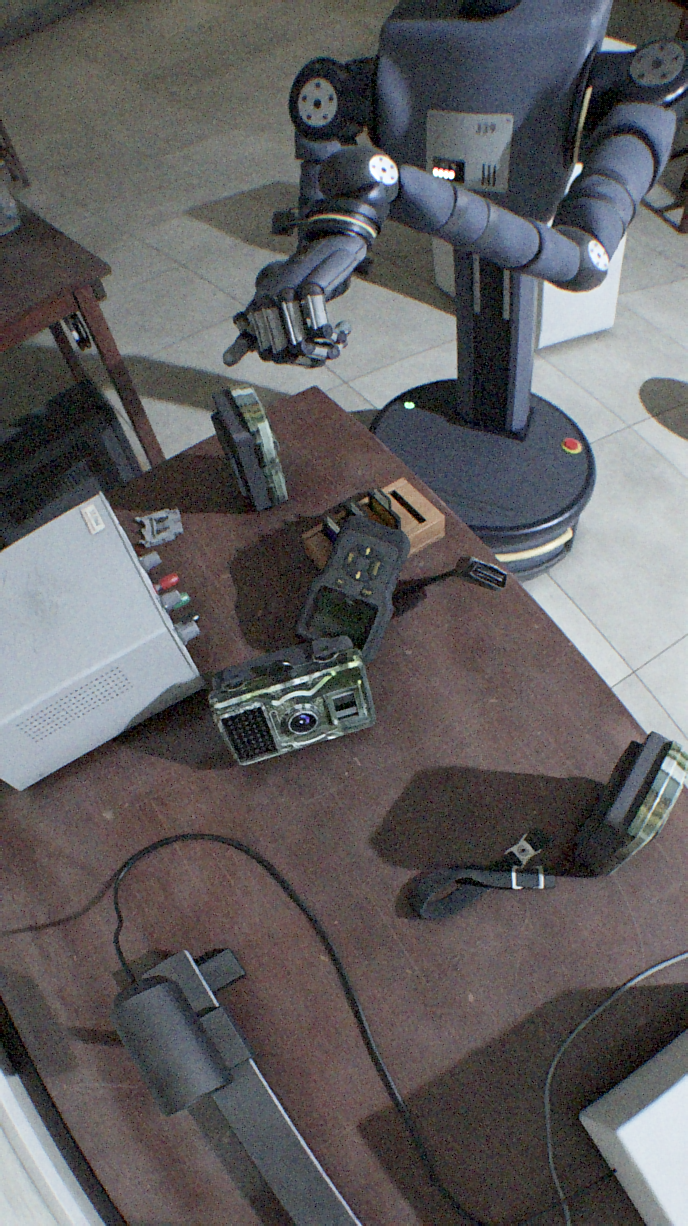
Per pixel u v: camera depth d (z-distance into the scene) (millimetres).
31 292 1051
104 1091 612
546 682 676
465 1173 550
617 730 651
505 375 1338
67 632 614
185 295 2272
